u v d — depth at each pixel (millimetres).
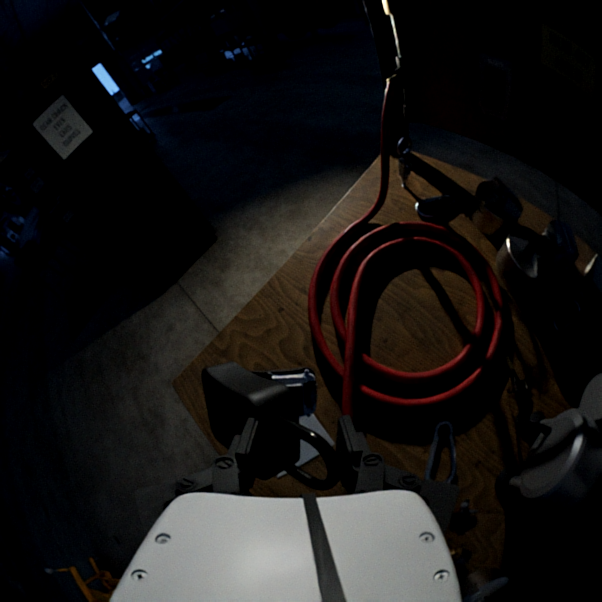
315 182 1823
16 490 1163
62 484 1137
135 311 1853
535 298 210
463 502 125
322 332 356
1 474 1376
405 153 367
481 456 155
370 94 2362
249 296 1502
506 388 184
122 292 2065
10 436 1713
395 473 74
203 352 417
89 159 1028
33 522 855
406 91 306
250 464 102
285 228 1684
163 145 3996
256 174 2190
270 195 1941
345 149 1915
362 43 4204
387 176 358
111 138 1050
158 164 1304
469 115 270
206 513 56
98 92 870
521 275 210
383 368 278
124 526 850
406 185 432
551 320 177
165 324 1650
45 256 1645
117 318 1905
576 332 132
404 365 279
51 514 938
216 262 1771
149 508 64
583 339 115
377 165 493
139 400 1385
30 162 811
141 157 1217
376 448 235
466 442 179
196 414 356
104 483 1083
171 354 1492
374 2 210
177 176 2884
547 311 187
